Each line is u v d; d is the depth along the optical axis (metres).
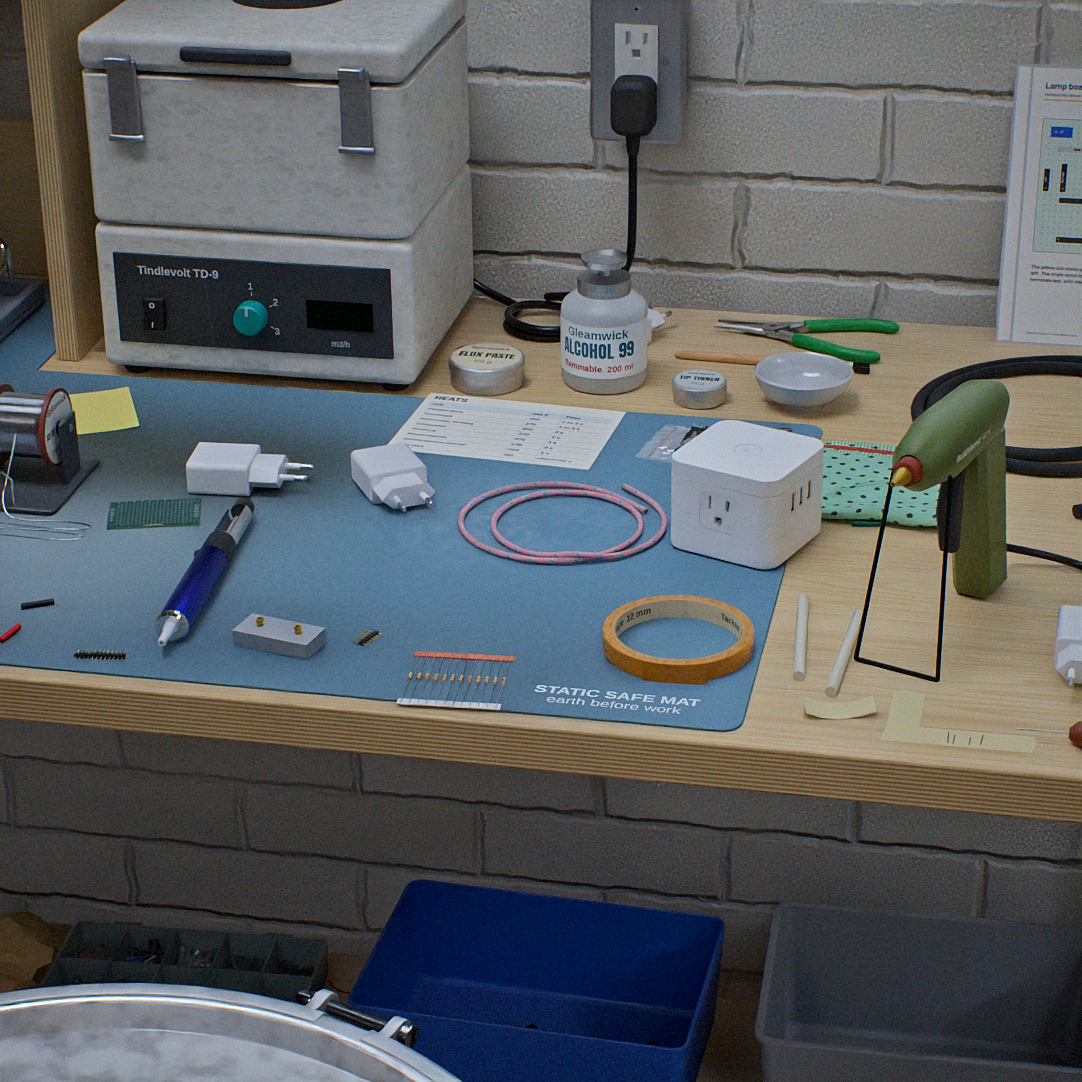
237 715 1.502
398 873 2.385
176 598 1.564
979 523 1.560
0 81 2.126
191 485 1.742
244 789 2.380
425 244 1.893
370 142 1.815
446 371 1.947
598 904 2.217
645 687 1.499
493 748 1.476
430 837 2.361
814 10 1.965
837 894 2.299
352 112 1.808
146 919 2.468
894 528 1.692
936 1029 2.195
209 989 1.348
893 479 1.448
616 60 1.959
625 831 2.316
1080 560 1.647
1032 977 2.161
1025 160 1.961
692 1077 2.115
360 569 1.642
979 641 1.550
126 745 2.386
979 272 2.027
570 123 2.042
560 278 2.100
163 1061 1.325
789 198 2.032
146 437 1.835
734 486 1.618
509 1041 2.067
